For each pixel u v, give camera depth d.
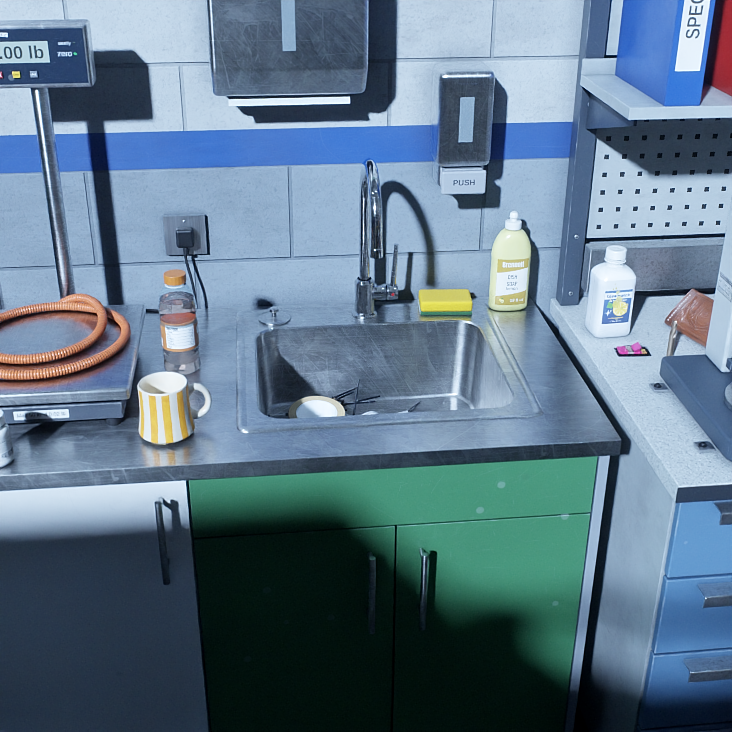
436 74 1.988
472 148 2.021
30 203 2.068
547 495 1.822
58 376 1.750
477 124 2.000
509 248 2.139
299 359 2.154
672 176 2.164
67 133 2.013
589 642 2.196
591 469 1.807
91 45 1.827
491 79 1.965
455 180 2.040
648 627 1.847
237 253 2.166
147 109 2.010
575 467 1.801
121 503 1.729
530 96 2.085
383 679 1.977
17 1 1.895
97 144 2.029
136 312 1.986
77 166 2.044
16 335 1.893
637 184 2.163
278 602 1.863
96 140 2.026
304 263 2.193
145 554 1.782
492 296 2.195
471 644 1.961
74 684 1.896
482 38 2.021
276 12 1.830
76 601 1.811
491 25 2.012
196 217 2.110
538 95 2.086
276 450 1.703
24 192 2.056
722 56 1.883
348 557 1.834
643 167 2.148
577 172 2.120
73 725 1.941
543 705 2.057
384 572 1.859
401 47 2.011
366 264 2.121
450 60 2.034
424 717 2.035
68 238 1.983
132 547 1.772
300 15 1.836
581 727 2.317
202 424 1.777
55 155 1.899
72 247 2.119
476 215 2.188
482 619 1.936
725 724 1.940
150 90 1.994
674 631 1.815
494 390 2.006
